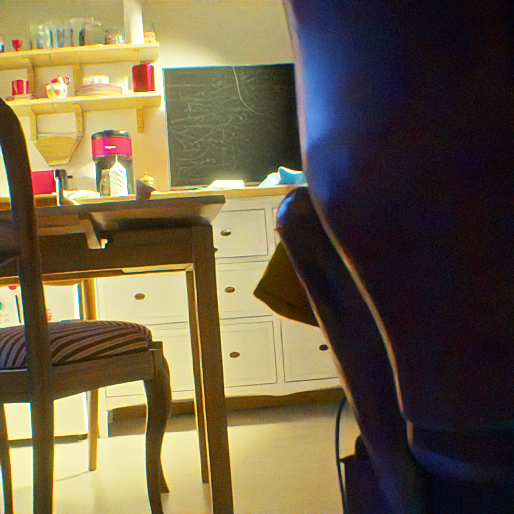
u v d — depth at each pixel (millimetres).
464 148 616
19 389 1364
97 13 3717
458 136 616
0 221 1310
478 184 618
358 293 852
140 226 1960
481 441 735
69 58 3611
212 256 1853
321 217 740
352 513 974
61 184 1642
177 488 2285
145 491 2272
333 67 686
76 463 2768
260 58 3826
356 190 693
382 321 732
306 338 3372
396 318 714
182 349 3311
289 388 3376
